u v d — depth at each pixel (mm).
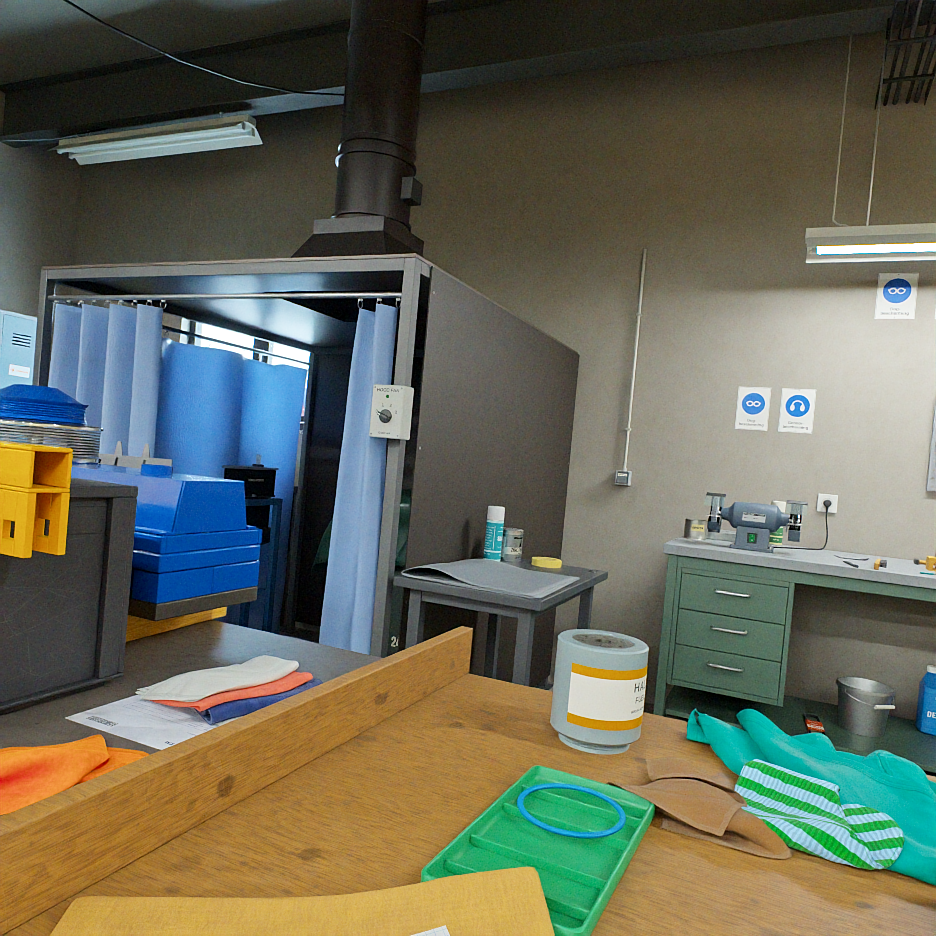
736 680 2960
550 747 743
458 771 667
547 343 3428
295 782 617
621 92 3930
